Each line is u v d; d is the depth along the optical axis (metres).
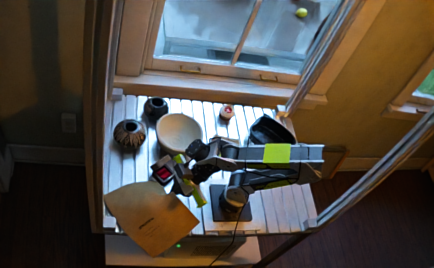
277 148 0.986
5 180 1.718
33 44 1.300
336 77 1.746
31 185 1.854
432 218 2.565
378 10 1.375
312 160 0.929
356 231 2.285
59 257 1.658
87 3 0.421
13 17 1.169
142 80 1.527
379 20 1.449
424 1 1.361
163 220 1.089
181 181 1.087
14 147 1.808
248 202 1.242
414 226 2.455
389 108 1.984
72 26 1.274
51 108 1.631
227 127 1.468
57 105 1.622
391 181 2.691
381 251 2.228
